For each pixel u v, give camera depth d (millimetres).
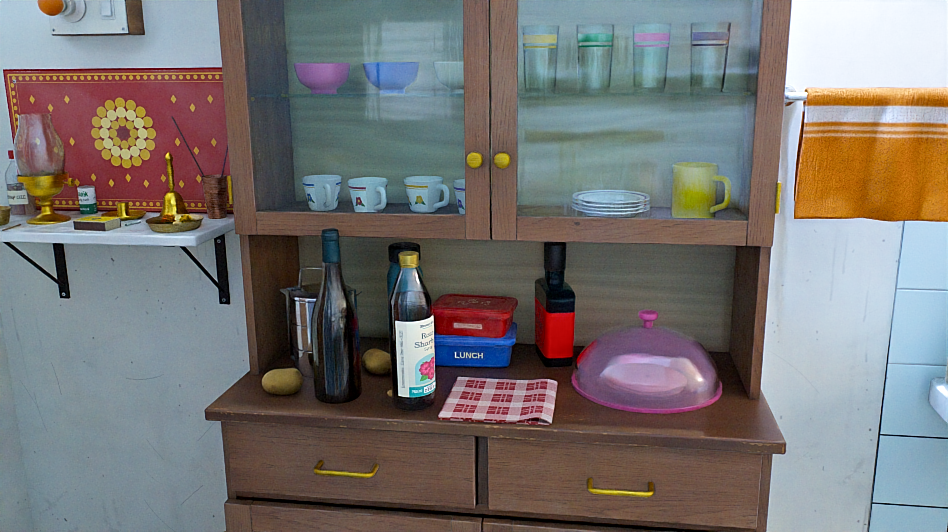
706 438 1273
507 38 1314
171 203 1675
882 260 1567
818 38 1493
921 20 1460
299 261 1739
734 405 1390
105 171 1755
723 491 1301
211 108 1686
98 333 1865
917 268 1553
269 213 1446
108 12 1613
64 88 1725
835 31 1486
